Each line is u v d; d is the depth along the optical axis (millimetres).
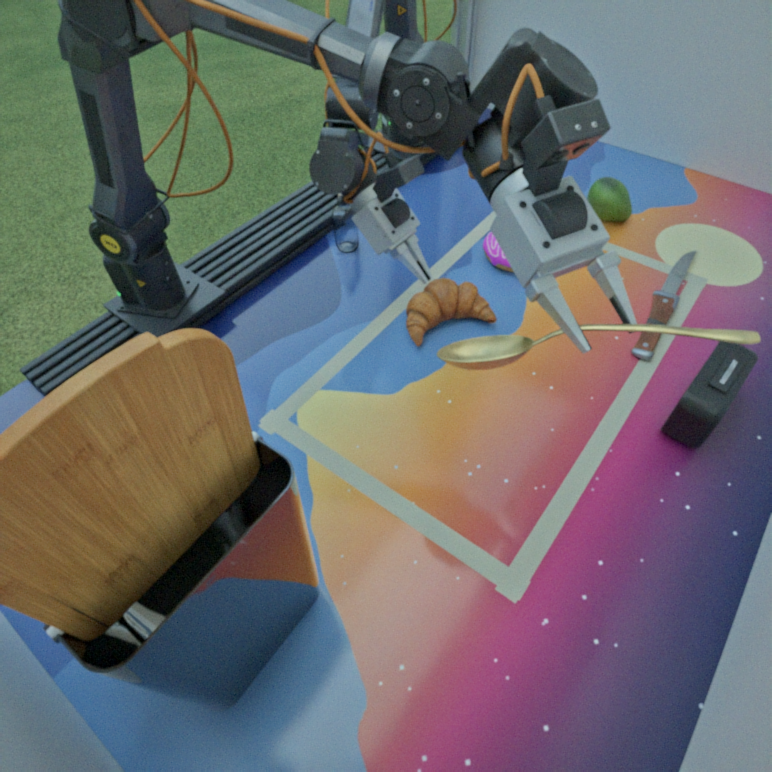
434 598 525
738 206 943
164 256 699
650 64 957
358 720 460
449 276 836
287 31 396
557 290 400
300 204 937
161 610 521
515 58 369
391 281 832
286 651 497
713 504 580
